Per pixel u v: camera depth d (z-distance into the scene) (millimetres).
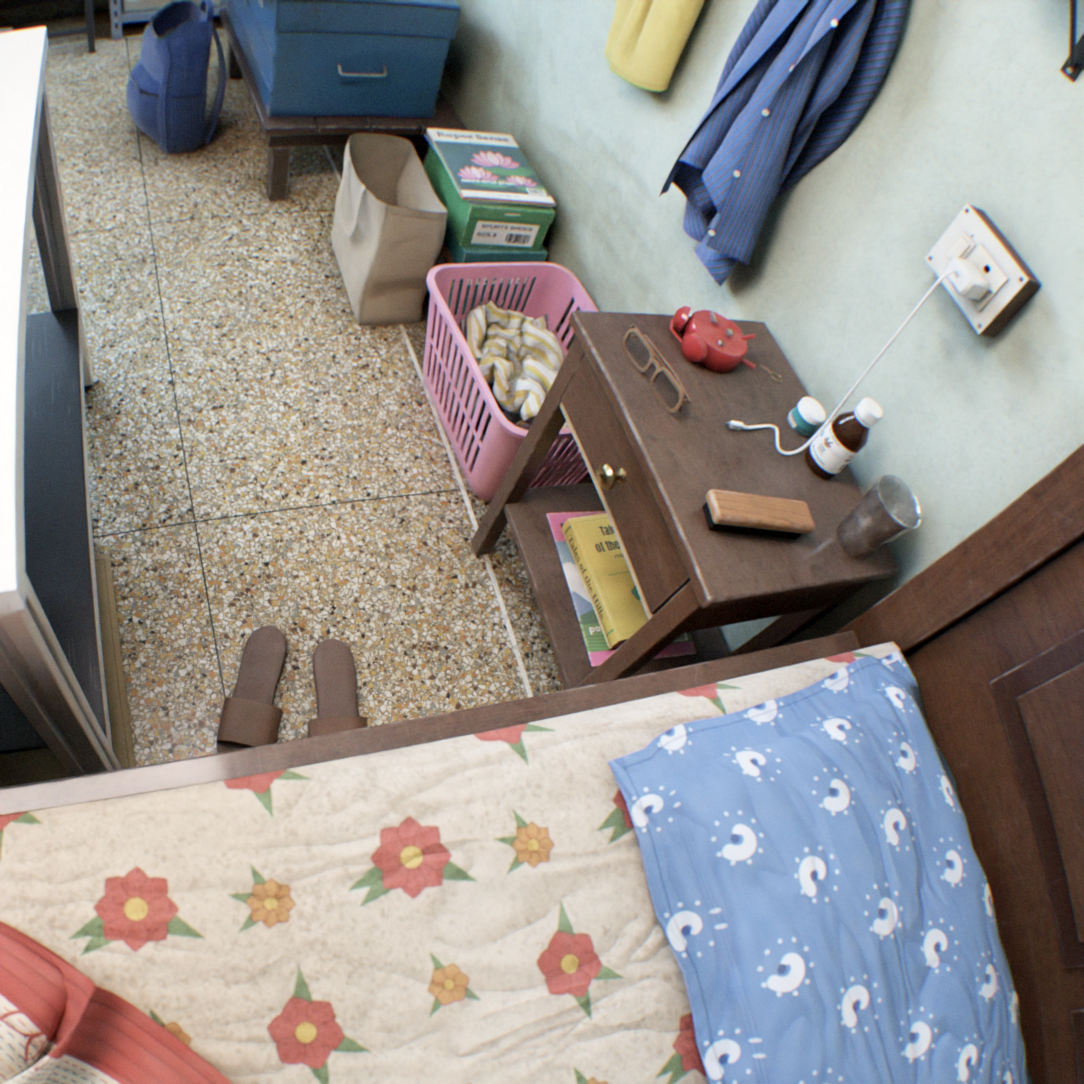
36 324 1259
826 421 812
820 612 936
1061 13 313
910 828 559
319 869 600
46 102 914
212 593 1352
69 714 757
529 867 611
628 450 875
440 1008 565
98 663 1038
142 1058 529
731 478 822
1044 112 403
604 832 626
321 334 1605
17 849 583
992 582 607
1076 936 511
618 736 658
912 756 600
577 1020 566
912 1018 490
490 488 1427
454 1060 551
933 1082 461
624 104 1114
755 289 968
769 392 891
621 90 1106
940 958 506
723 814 575
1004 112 453
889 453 800
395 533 1428
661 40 893
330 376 1560
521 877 608
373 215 1397
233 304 1621
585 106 1227
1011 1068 472
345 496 1449
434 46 1425
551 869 611
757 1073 516
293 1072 540
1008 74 422
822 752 599
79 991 526
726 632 1224
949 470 707
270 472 1456
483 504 1470
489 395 1243
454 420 1468
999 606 618
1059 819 542
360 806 621
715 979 550
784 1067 496
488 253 1470
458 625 1369
